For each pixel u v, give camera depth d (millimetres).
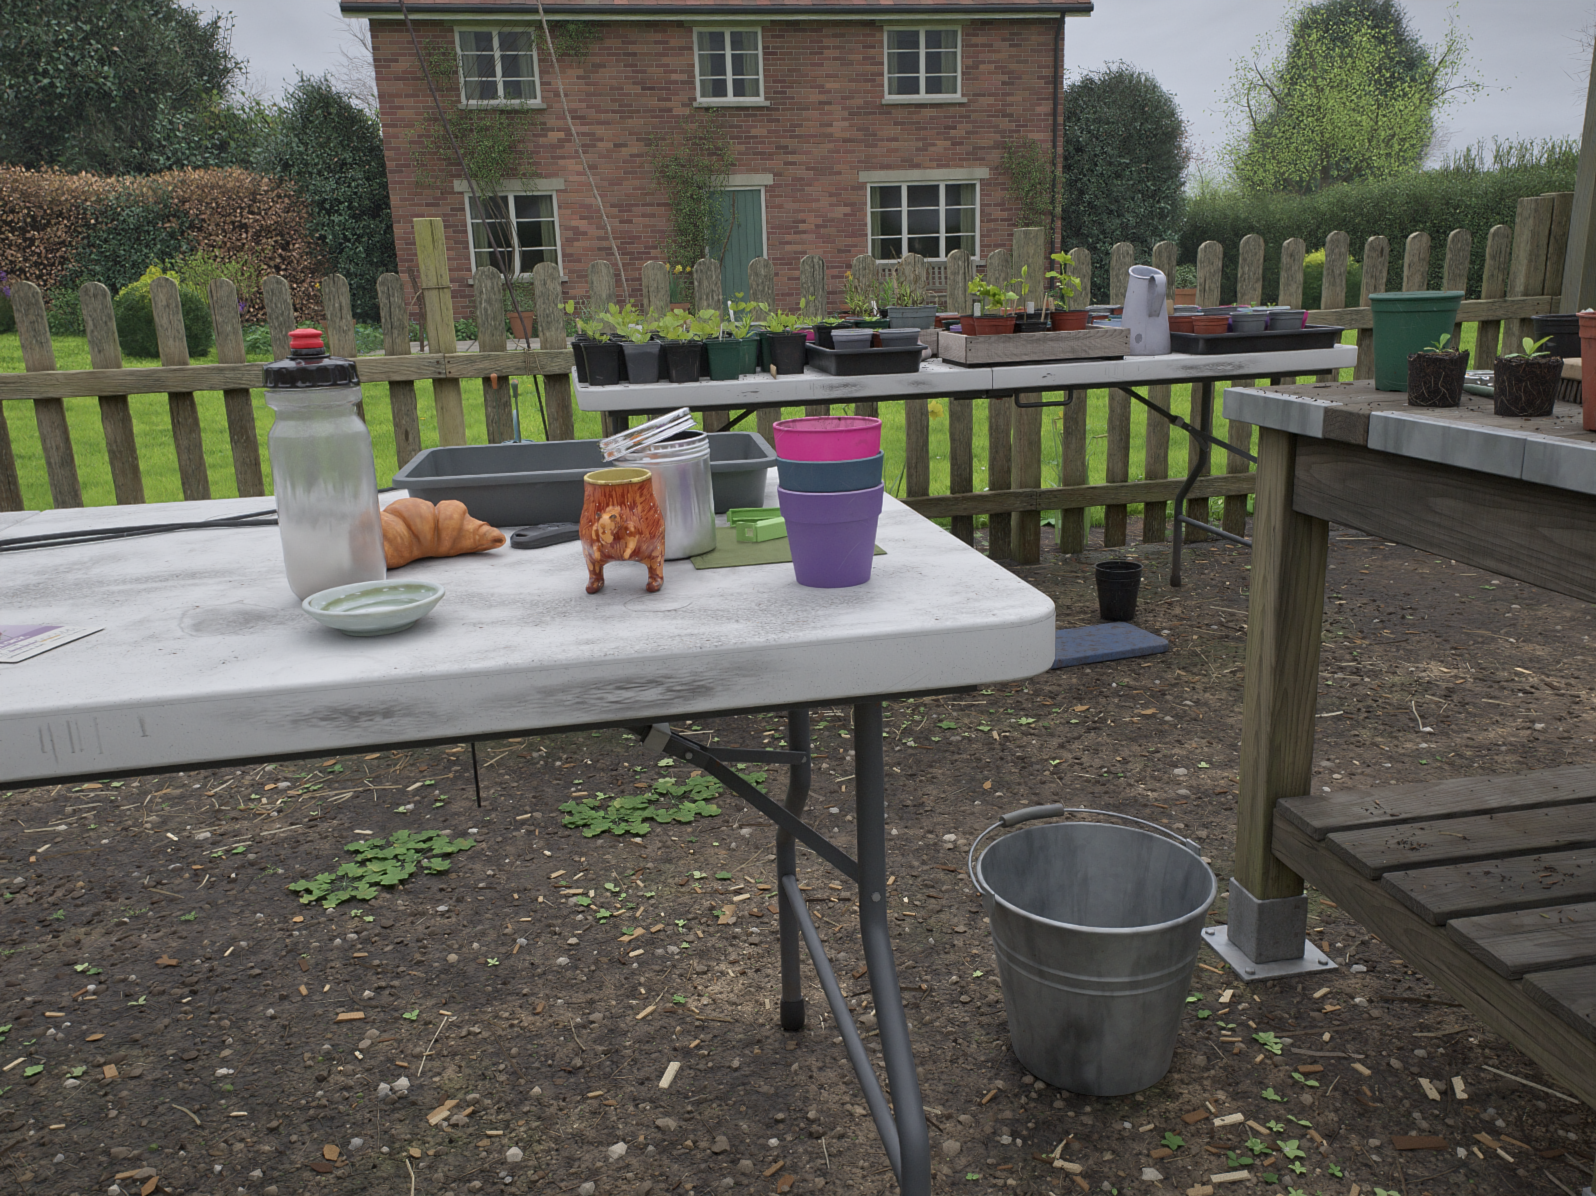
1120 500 4164
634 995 1778
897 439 6994
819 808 2363
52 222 17602
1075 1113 1506
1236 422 4231
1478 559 1308
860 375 2781
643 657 826
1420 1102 1509
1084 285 4000
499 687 812
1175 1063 1590
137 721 775
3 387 3376
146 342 14270
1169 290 4067
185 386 3469
